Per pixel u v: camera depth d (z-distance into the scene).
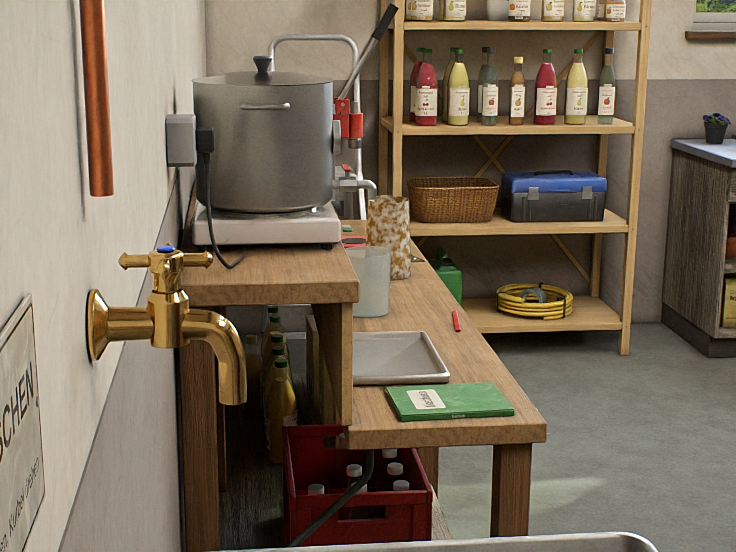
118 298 1.071
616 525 3.129
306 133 2.076
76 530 0.758
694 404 4.068
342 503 2.211
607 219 4.615
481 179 4.848
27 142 0.622
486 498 3.293
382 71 4.644
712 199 4.508
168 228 1.832
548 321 4.607
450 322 2.603
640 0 4.309
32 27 0.645
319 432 2.681
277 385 3.079
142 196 1.367
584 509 3.226
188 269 1.959
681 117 4.881
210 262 0.860
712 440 3.737
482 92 4.459
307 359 3.674
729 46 4.831
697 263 4.669
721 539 3.051
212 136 1.873
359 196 4.239
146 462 1.318
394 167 4.326
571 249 4.972
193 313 0.866
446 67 4.482
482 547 1.217
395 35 4.204
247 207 2.078
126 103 1.192
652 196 4.955
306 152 2.085
